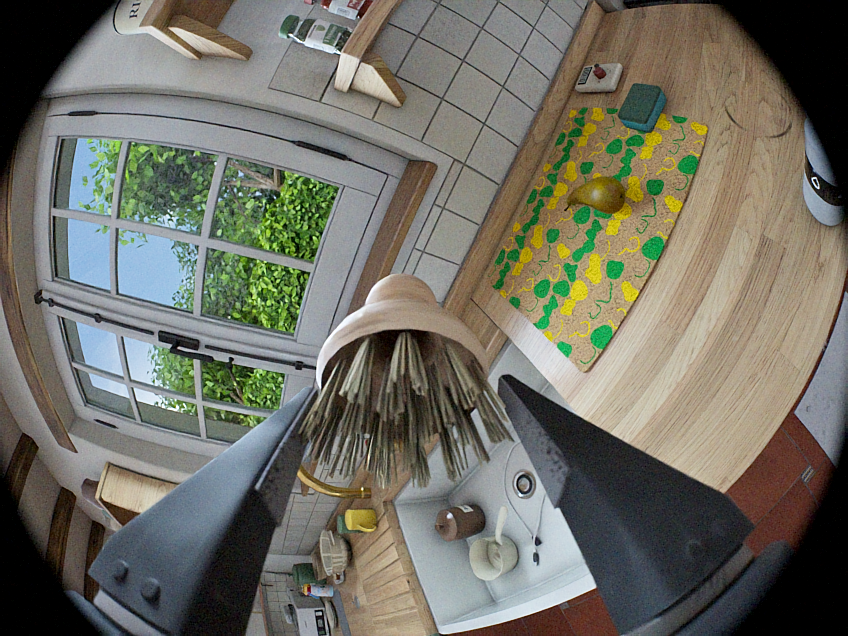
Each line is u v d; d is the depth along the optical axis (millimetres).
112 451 600
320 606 1230
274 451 64
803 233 94
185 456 815
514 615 356
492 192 577
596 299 389
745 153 153
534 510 641
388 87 331
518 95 461
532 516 639
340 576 1069
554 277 471
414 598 580
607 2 274
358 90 382
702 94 188
